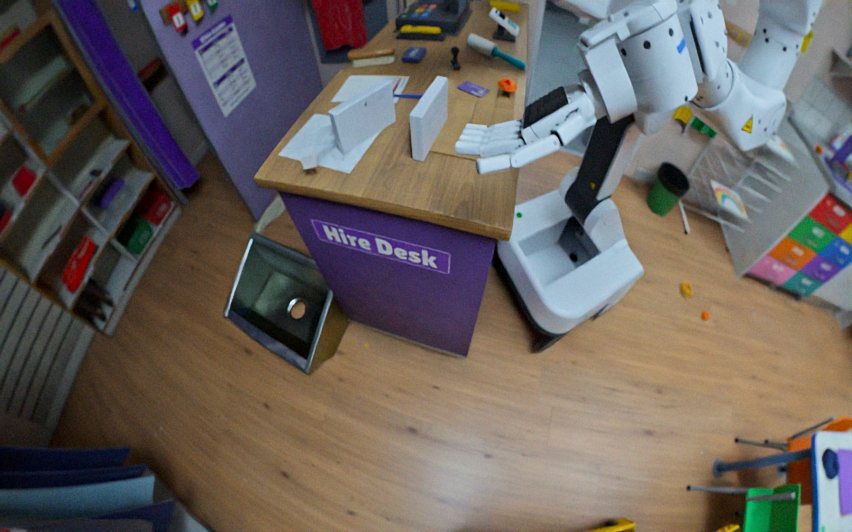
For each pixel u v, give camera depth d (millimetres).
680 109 1309
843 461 328
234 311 1327
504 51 919
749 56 257
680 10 177
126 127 1302
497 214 546
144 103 1201
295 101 1849
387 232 690
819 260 917
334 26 1604
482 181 590
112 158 1255
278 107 1702
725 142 1298
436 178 599
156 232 1700
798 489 377
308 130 719
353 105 587
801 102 806
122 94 1066
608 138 687
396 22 1014
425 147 605
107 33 827
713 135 1254
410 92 779
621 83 228
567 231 1365
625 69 237
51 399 1018
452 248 659
